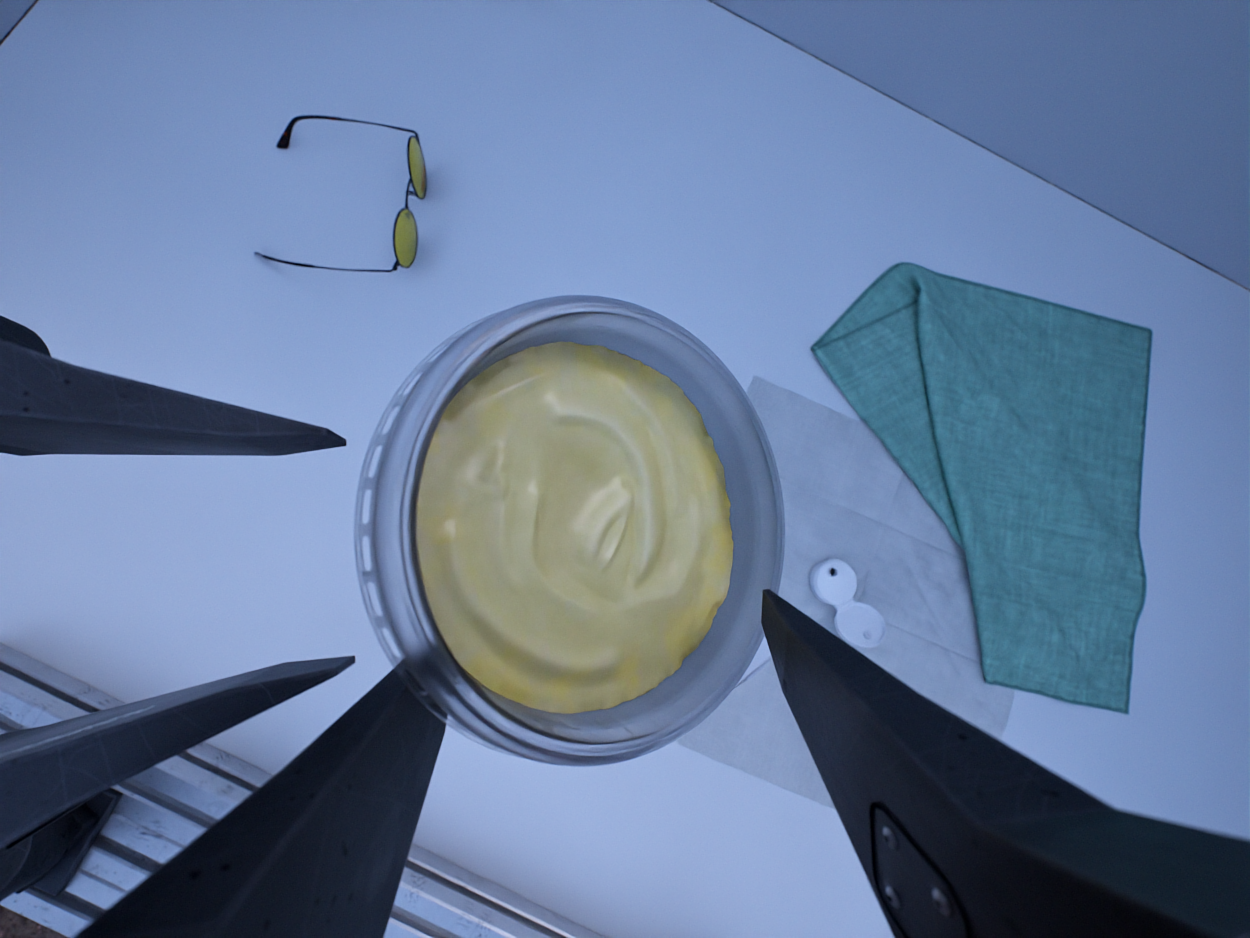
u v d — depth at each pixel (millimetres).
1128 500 469
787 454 446
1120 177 474
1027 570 447
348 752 72
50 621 378
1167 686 451
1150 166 455
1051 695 436
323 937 64
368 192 443
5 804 67
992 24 415
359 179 444
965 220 494
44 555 383
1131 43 387
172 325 413
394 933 337
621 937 385
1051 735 436
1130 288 501
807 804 410
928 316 459
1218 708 452
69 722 94
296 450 99
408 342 429
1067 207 506
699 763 407
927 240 487
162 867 57
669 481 120
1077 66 415
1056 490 457
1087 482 467
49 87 429
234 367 413
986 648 428
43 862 300
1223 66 375
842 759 80
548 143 464
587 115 471
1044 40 409
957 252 488
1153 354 493
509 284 444
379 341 427
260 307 422
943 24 430
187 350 412
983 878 53
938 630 438
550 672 96
